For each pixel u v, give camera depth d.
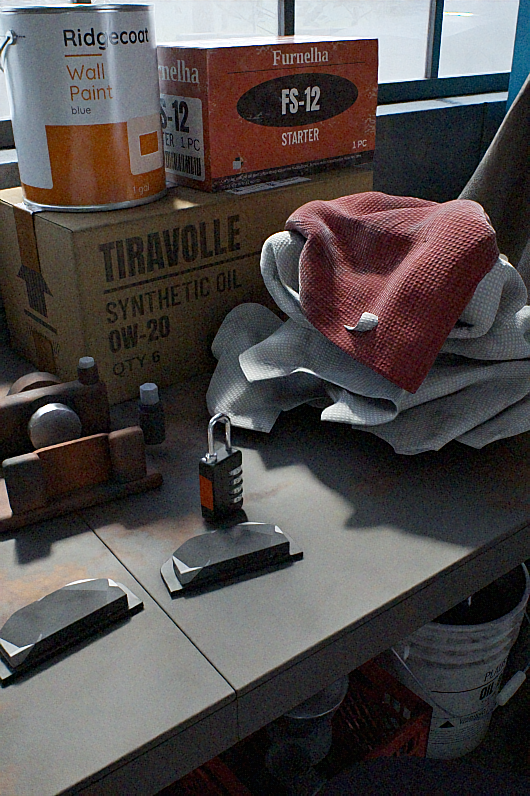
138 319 0.815
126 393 0.840
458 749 1.443
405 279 0.642
